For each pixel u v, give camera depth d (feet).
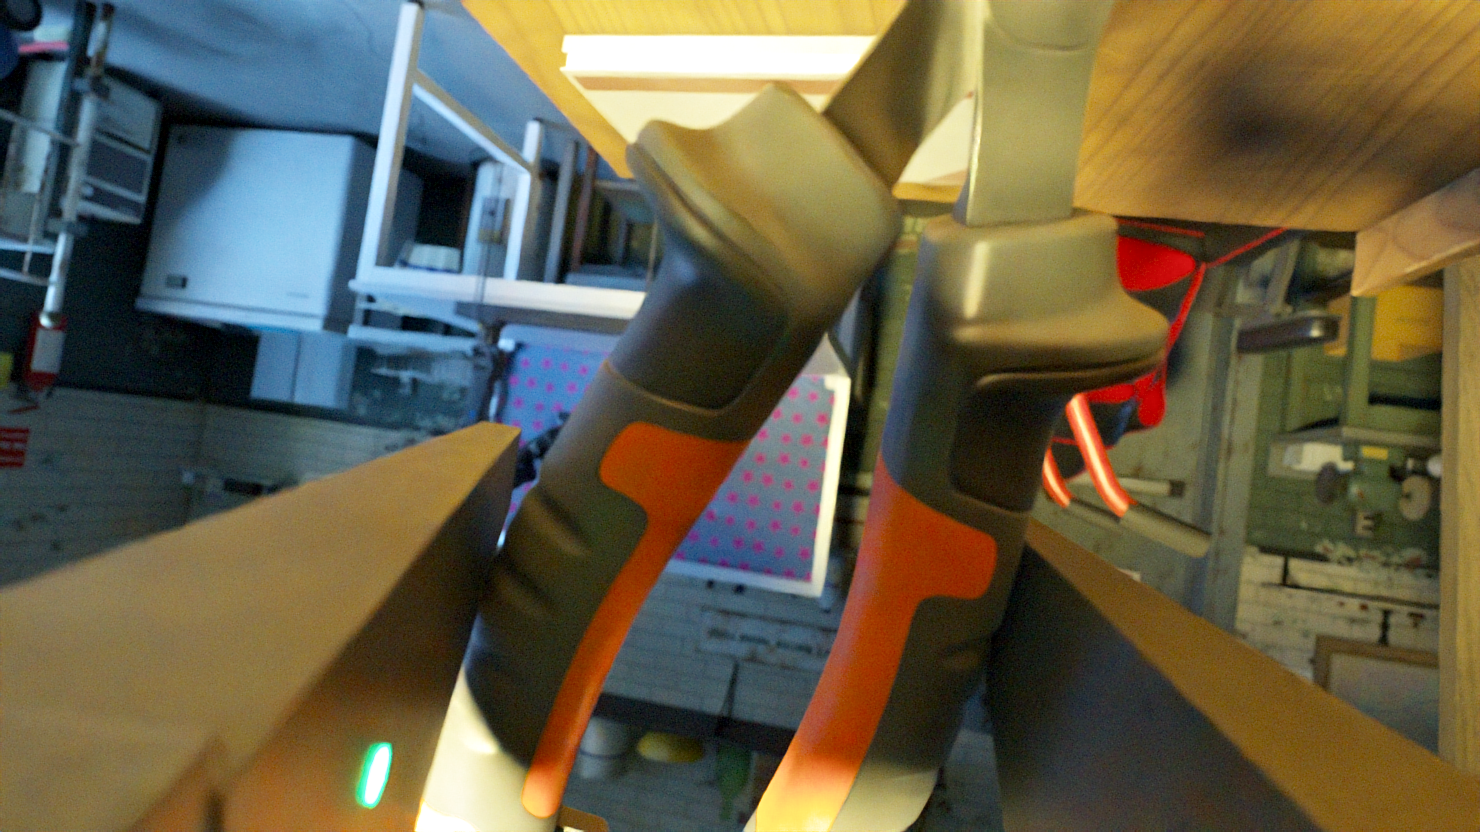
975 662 0.349
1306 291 10.808
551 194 12.024
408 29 7.697
